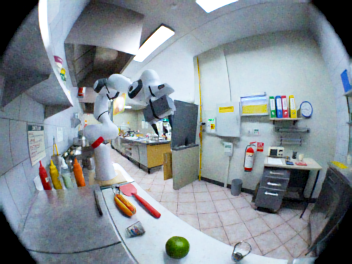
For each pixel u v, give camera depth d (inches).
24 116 8.28
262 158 59.70
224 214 49.38
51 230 4.15
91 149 60.86
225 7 31.44
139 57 83.66
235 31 53.36
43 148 17.69
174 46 80.70
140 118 409.30
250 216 42.29
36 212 4.64
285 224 25.37
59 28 10.40
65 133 47.48
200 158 94.43
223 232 36.45
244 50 60.44
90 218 9.90
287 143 45.32
